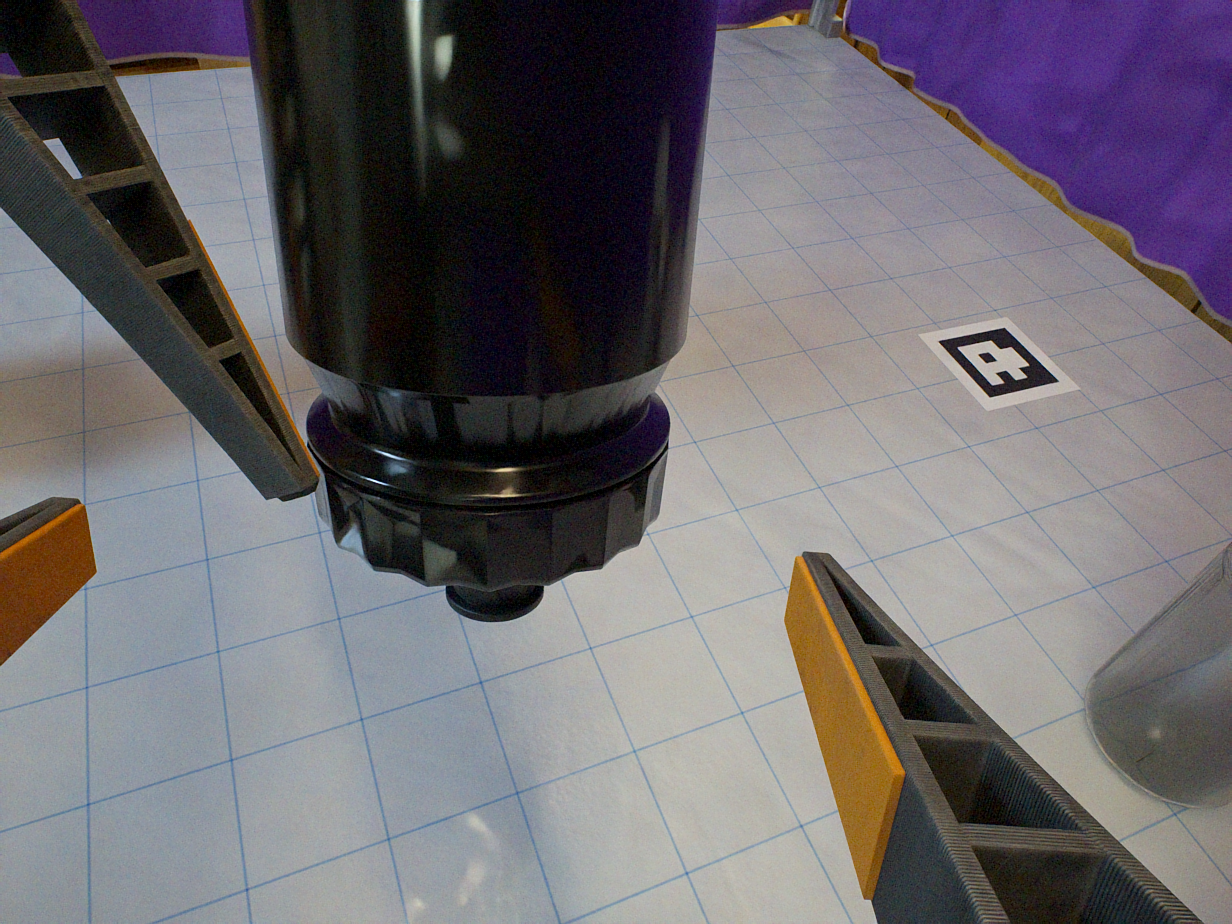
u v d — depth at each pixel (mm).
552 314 127
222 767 355
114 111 131
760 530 465
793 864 350
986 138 794
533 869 340
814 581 116
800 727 390
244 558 424
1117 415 554
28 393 484
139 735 361
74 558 120
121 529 429
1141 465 525
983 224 698
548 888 336
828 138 773
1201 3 595
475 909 328
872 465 505
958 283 638
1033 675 419
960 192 729
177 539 428
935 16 833
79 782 347
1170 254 666
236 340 141
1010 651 427
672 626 420
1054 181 748
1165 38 621
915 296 622
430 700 383
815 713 107
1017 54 743
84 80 127
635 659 406
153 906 319
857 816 89
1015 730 398
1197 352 607
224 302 140
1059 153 736
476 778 362
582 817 355
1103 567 468
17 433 464
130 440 468
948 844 70
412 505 142
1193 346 611
